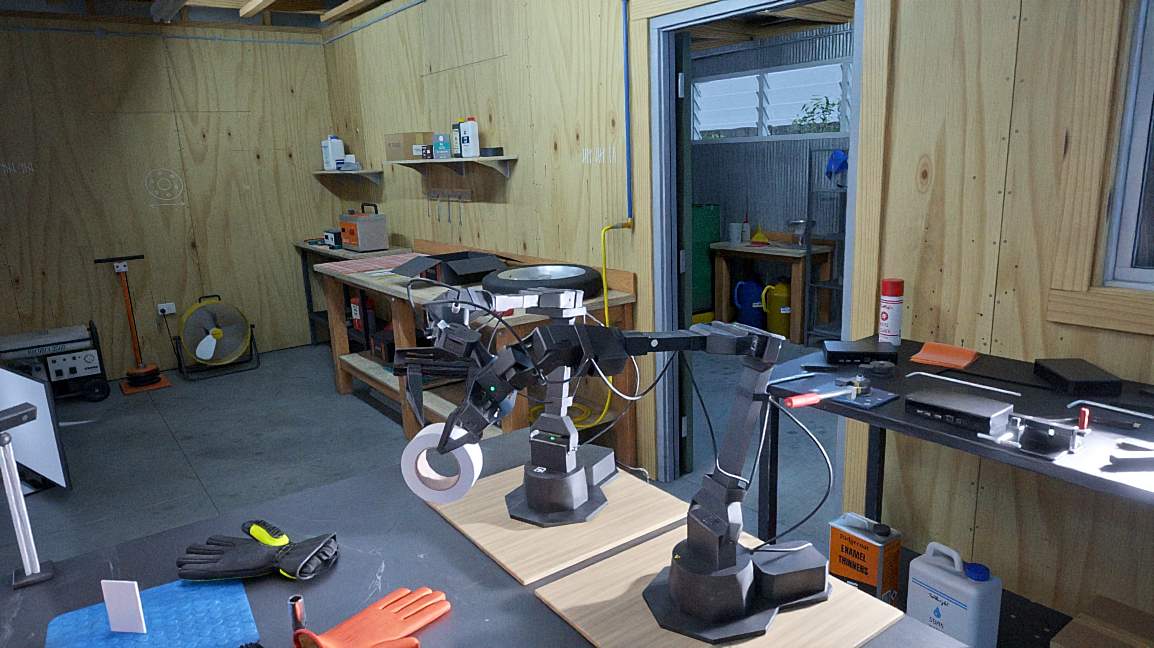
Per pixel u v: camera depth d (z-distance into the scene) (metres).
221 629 1.179
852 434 2.602
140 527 3.307
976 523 2.312
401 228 5.510
